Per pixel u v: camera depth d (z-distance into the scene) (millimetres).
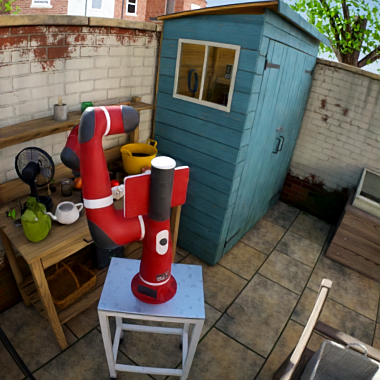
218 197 2139
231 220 2332
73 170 1329
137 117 990
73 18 1335
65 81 1525
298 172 3402
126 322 1861
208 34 1701
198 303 1158
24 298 1758
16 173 1496
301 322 1994
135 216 982
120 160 2110
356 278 2474
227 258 2589
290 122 2704
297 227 3176
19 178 1469
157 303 1126
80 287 1661
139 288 1141
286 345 1806
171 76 2015
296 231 3102
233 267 2491
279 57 1840
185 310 1118
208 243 2377
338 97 2778
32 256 1133
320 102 2928
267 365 1660
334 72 2700
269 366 1653
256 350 1763
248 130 1880
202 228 2358
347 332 1904
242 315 2029
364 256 2465
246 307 2101
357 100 2655
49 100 1493
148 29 1807
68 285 1752
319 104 2944
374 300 2215
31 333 1628
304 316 2048
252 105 1773
